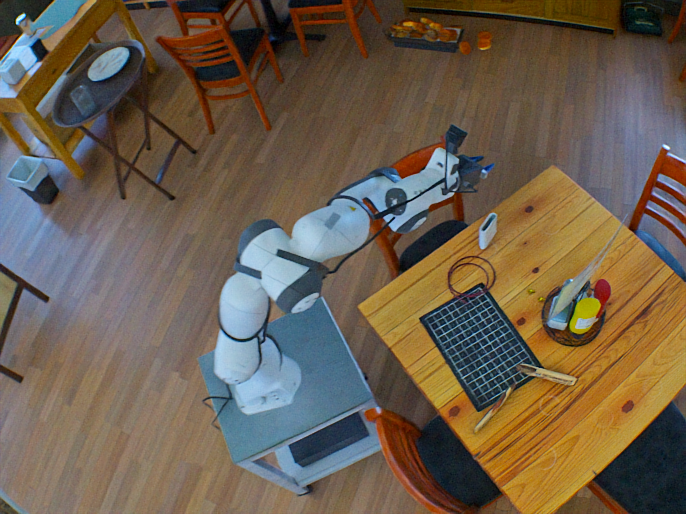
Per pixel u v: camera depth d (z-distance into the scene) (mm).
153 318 2860
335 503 2158
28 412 2672
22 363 2866
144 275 3035
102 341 2843
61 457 2485
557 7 3308
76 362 2799
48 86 3186
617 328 1575
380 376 2442
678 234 1881
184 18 3848
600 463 1366
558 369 1552
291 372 1623
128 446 2468
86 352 2823
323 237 1139
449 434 1782
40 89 3127
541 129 3032
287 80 3712
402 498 2117
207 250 3038
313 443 2012
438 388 1605
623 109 2995
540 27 3532
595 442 1404
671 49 3201
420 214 1361
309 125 3417
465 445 1495
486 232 1751
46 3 5071
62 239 3347
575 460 1391
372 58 3661
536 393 1529
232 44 2900
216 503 2242
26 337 2967
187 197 3296
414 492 1369
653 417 1395
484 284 1762
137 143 3696
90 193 3525
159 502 2281
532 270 1751
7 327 2767
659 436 1591
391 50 3671
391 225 1406
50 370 2802
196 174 3389
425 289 1797
